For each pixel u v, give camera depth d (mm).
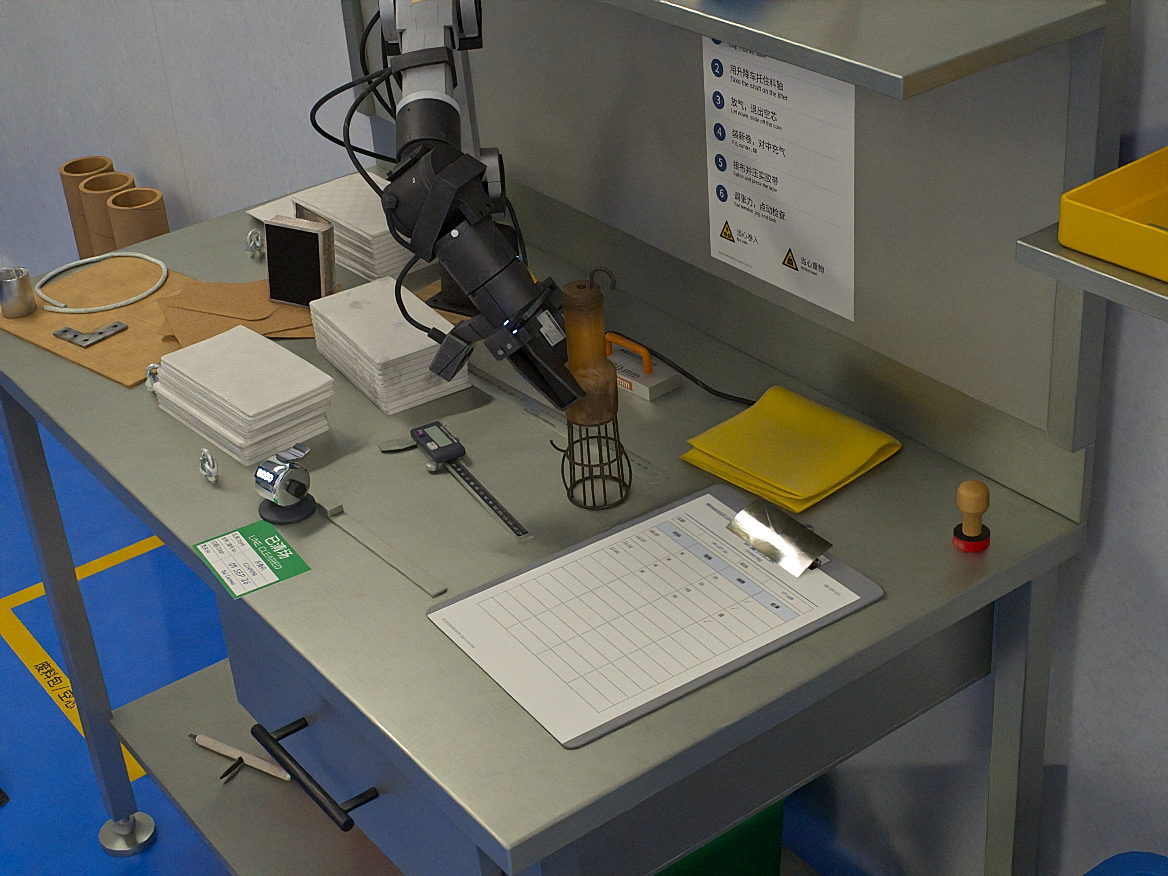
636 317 1977
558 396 1593
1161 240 1131
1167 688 1612
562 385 1589
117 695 2854
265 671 1616
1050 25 1295
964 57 1252
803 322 1785
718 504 1634
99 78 3314
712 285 1889
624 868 1459
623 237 1995
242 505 1700
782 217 1742
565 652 1461
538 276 2086
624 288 2031
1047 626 1620
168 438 1821
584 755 1355
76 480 3443
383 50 1829
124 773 2497
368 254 2088
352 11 2287
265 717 1666
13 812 2631
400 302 1622
